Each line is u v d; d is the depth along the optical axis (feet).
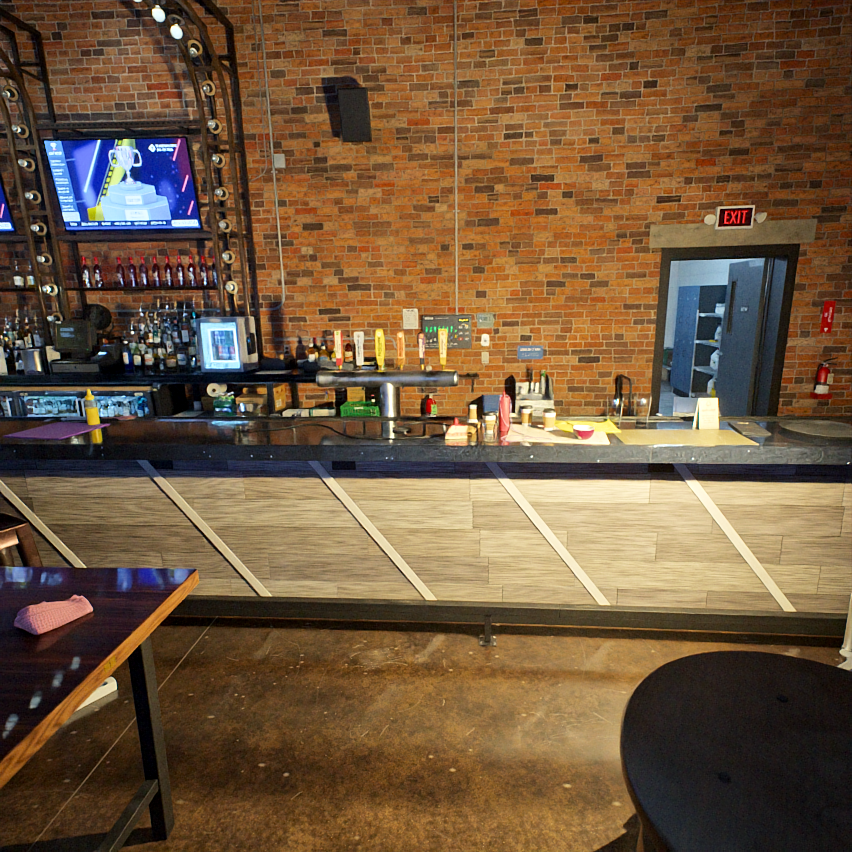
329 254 18.313
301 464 9.467
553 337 18.375
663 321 17.963
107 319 18.817
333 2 16.662
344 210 17.963
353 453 8.520
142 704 5.724
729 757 3.275
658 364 18.282
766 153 16.705
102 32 17.337
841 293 17.426
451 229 17.846
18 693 4.019
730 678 3.928
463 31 16.570
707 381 29.013
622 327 18.138
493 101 16.925
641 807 2.989
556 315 18.207
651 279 17.737
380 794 6.567
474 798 6.495
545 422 9.043
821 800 3.009
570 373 18.602
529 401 17.173
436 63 16.812
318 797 6.547
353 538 9.712
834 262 17.241
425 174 17.533
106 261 18.930
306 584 9.987
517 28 16.449
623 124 16.804
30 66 17.579
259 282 18.697
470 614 9.200
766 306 18.387
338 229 18.111
